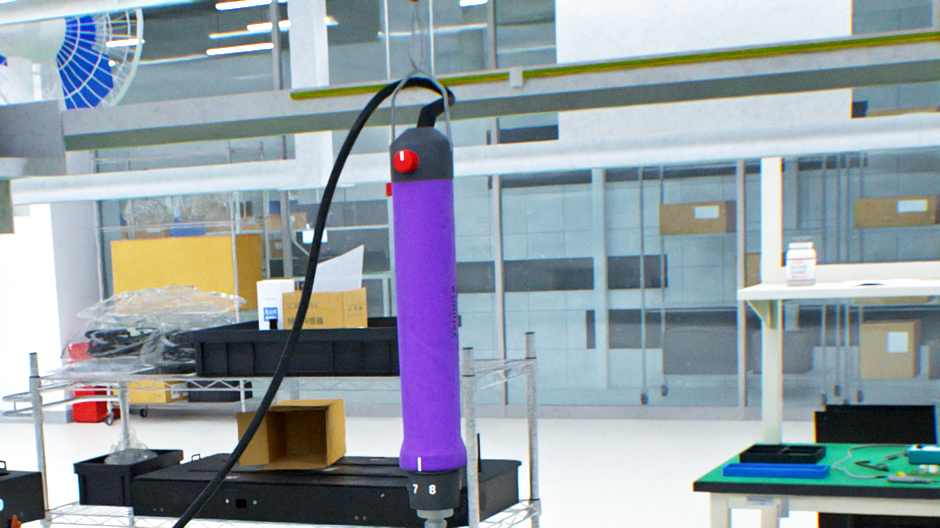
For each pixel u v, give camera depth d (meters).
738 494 3.680
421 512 0.913
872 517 4.236
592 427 10.572
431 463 0.896
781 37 2.053
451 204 0.883
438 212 0.877
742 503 3.680
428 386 0.891
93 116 1.138
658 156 2.142
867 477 3.593
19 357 12.418
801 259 3.882
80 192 2.574
